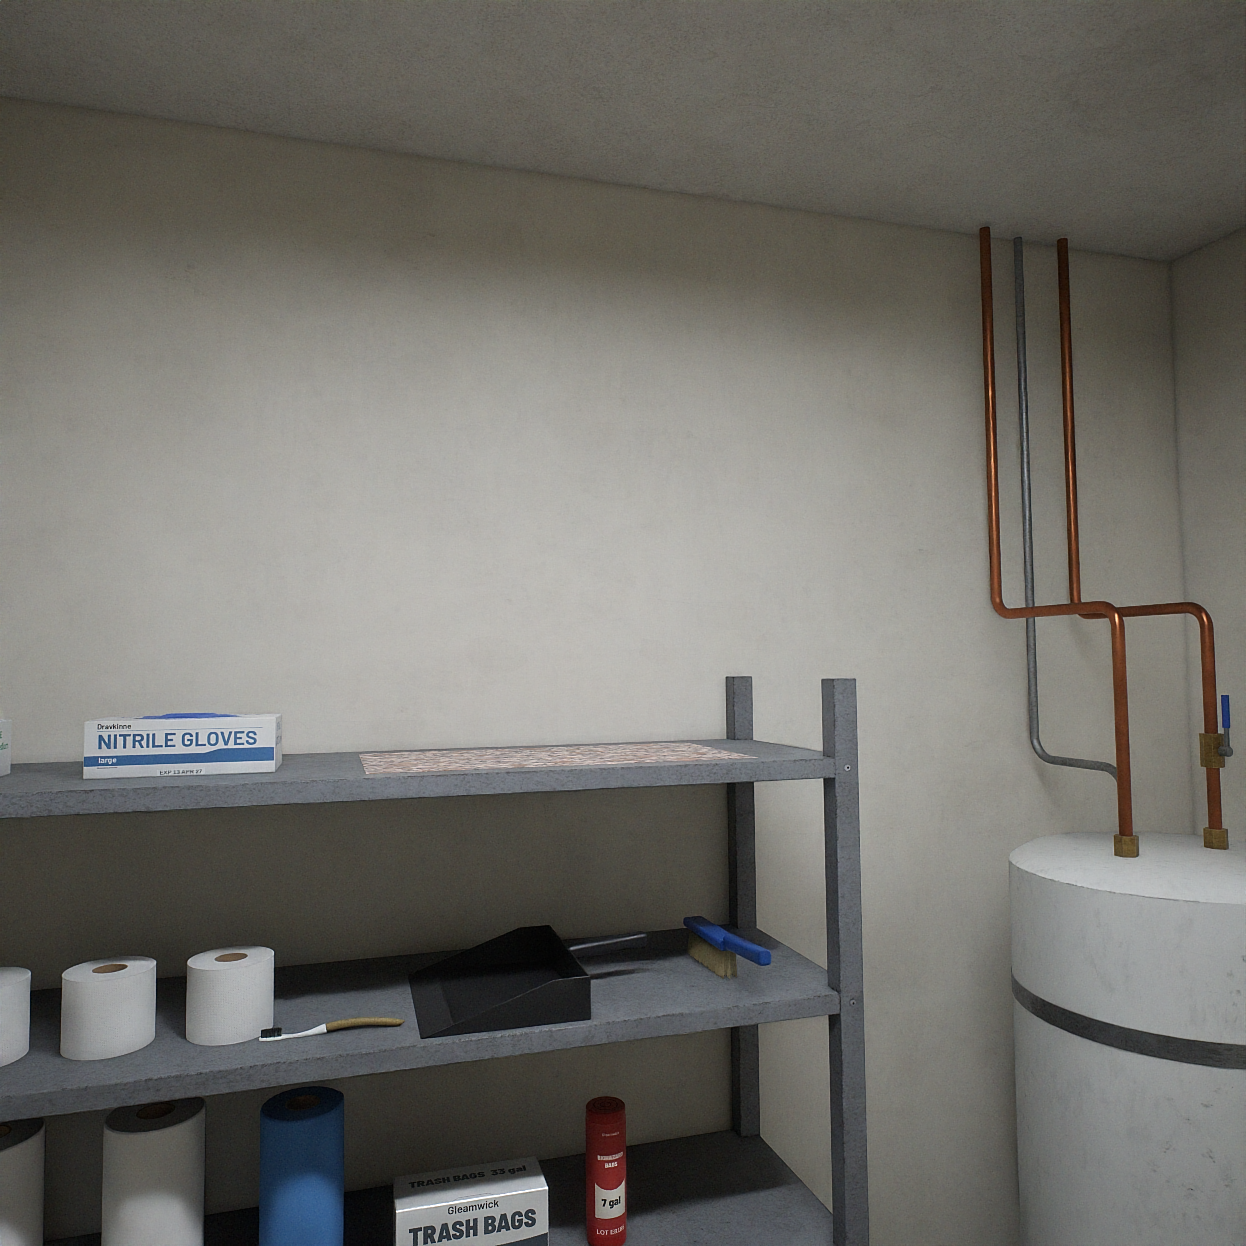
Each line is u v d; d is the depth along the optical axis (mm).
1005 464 2096
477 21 1393
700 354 1898
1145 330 2231
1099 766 1858
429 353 1741
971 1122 1979
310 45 1443
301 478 1664
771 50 1465
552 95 1575
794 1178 1646
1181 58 1495
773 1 1357
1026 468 2066
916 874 1974
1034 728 2035
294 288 1679
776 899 1880
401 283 1734
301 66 1493
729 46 1455
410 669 1700
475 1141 1687
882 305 2027
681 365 1885
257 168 1672
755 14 1384
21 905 1506
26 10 1360
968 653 2041
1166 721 2185
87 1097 1153
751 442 1920
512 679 1752
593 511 1815
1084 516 2150
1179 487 2234
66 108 1589
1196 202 1967
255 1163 1582
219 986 1278
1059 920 1599
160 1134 1252
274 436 1655
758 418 1927
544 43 1443
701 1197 1590
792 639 1922
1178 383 2239
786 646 1917
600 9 1370
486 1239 1375
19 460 1539
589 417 1824
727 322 1919
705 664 1864
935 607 2023
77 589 1553
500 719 1742
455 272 1764
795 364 1959
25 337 1552
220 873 1592
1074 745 2107
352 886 1651
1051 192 1919
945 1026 1974
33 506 1542
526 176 1814
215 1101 1570
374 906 1660
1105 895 1532
